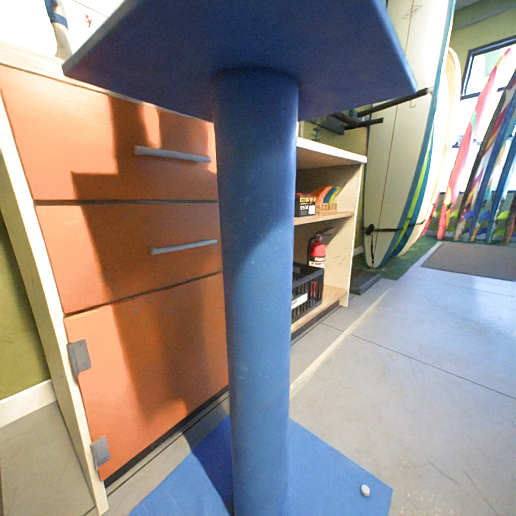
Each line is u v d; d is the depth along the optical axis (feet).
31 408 2.731
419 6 6.134
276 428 1.442
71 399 1.600
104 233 1.477
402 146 6.717
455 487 2.033
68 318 1.435
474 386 3.047
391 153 6.974
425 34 6.085
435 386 3.030
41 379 2.780
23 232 1.382
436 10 5.877
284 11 0.652
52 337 1.624
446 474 2.119
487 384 3.084
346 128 6.686
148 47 0.807
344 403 2.767
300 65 0.909
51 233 1.304
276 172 1.036
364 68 0.941
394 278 6.798
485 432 2.484
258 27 0.710
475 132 10.976
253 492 1.543
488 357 3.576
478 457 2.257
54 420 2.638
